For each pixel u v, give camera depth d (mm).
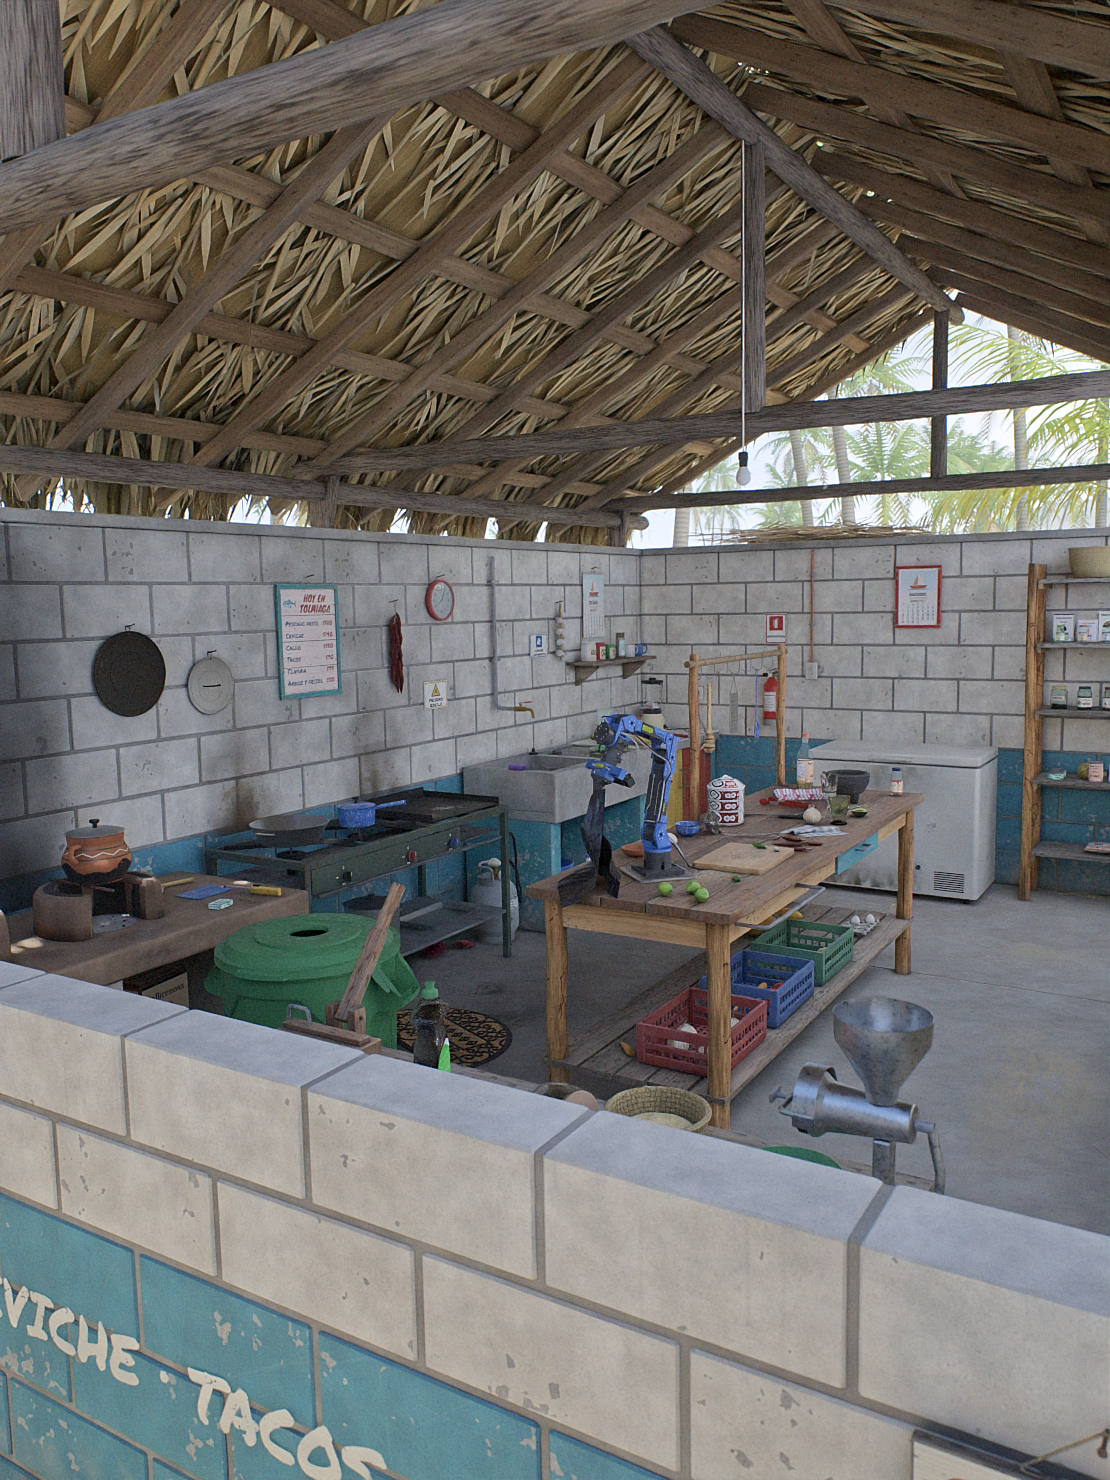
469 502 6605
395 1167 1551
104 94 3178
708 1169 1372
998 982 5234
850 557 7291
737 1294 1292
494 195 4118
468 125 3935
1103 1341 1089
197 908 4057
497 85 3791
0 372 4088
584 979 5386
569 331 5679
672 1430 1360
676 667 8016
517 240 4729
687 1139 1449
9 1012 1999
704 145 4376
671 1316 1342
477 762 6475
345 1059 1726
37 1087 1978
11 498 4751
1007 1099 4023
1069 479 6619
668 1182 1343
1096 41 2414
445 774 6224
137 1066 1824
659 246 5211
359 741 5606
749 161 4285
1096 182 3783
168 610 4586
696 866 3915
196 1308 1812
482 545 6382
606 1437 1412
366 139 3531
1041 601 6651
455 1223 1504
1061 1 2553
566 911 3718
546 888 3689
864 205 5353
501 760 6556
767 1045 3865
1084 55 2428
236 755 4927
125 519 4362
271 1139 1676
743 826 4631
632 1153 1415
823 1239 1230
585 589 7410
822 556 7385
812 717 7535
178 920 3906
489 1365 1500
